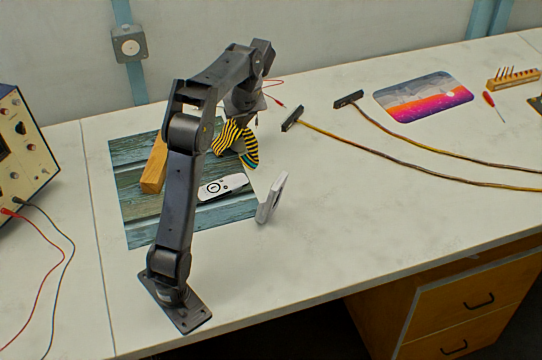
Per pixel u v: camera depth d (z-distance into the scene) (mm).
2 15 1303
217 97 1012
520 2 1855
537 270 1661
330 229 1279
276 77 1739
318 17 1628
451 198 1347
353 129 1524
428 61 1760
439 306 1584
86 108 1580
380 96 1623
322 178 1393
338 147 1473
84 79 1511
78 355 1058
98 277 1185
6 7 1292
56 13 1349
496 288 1643
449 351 1916
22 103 1183
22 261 1212
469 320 1762
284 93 1636
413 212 1315
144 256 1224
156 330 1098
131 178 1387
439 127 1532
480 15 1795
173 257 1045
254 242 1252
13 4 1294
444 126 1535
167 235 1041
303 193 1357
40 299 1144
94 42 1442
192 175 1002
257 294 1157
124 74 1544
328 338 2064
